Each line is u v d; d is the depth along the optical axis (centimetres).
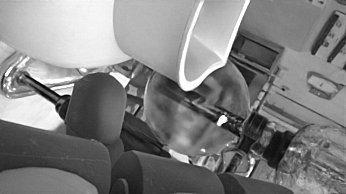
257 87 388.6
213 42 22.0
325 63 385.4
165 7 13.5
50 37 15.6
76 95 10.6
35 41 16.0
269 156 29.2
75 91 10.7
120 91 11.0
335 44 347.1
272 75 436.6
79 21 14.9
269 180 548.0
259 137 28.9
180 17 13.4
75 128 10.2
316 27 343.5
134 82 193.5
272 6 353.6
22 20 14.9
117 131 10.8
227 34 21.3
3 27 15.7
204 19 21.4
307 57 395.0
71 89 39.0
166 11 13.6
